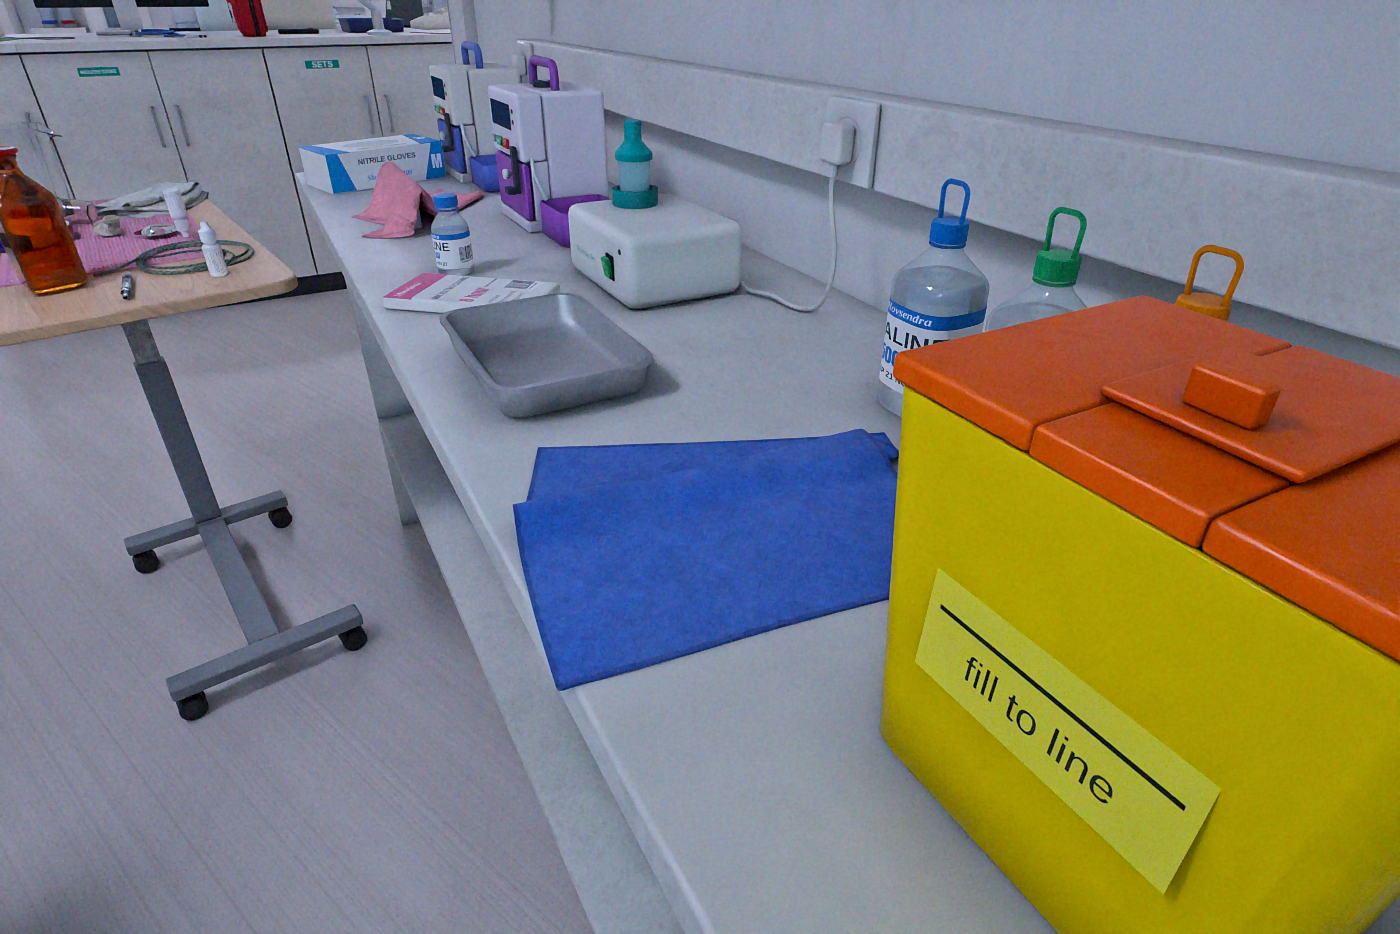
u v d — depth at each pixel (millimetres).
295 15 3768
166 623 1805
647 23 1317
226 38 3141
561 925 1227
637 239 920
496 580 1434
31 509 2195
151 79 3084
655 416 728
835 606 502
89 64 2980
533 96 1174
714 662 463
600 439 691
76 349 3159
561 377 793
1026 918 337
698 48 1198
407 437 1887
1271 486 230
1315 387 274
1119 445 250
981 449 285
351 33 3497
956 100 799
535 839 1351
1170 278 602
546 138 1212
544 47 1612
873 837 368
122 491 2275
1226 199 553
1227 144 590
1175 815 253
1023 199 699
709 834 369
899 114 804
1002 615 301
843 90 898
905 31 836
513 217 1320
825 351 860
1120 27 639
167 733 1540
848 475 631
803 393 771
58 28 7011
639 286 944
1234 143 586
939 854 361
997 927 333
